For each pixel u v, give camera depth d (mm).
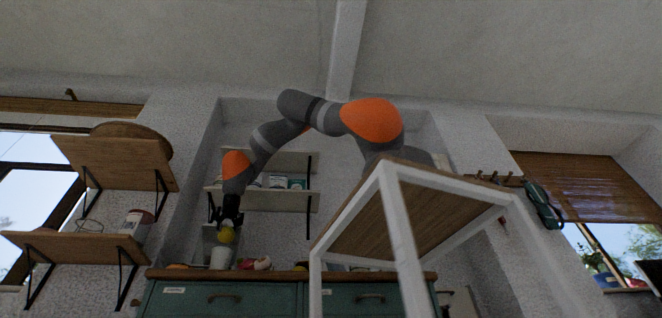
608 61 2105
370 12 1810
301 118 1148
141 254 1086
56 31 1826
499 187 654
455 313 1349
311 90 2178
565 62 2100
